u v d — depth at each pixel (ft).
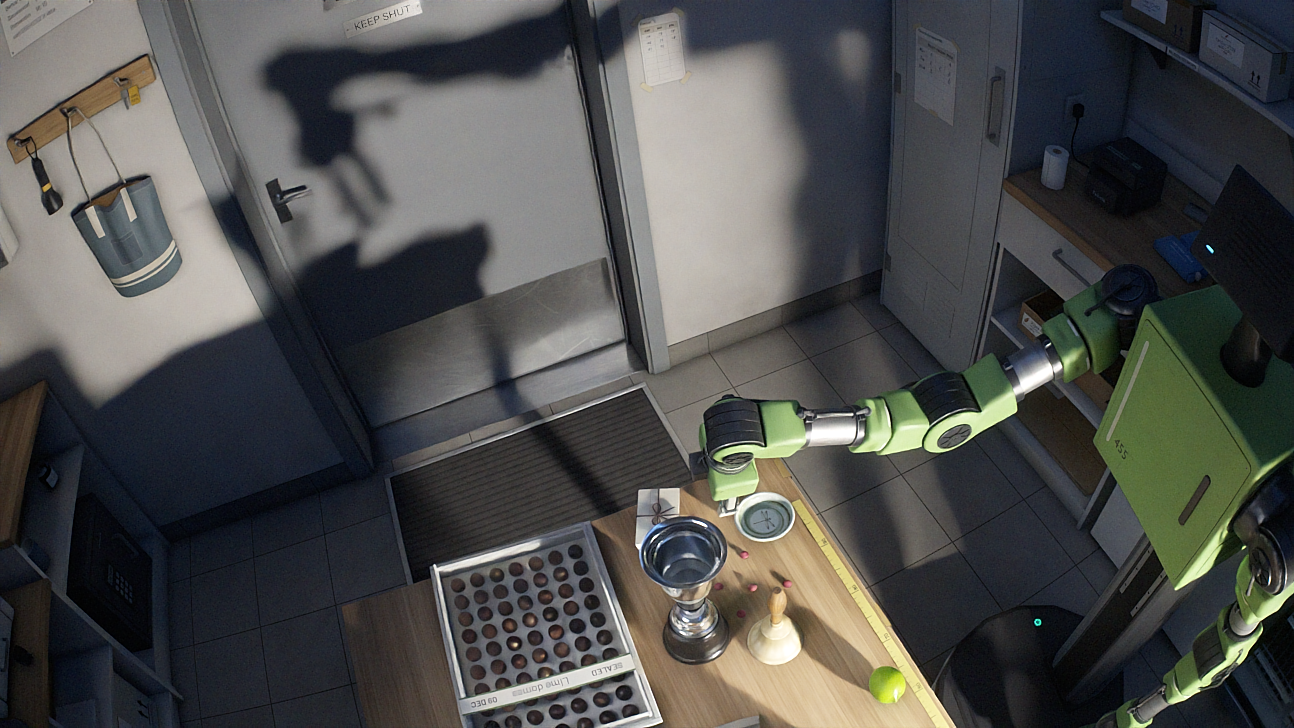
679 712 3.267
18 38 3.953
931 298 8.314
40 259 5.242
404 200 7.354
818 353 9.032
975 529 6.940
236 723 6.080
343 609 3.849
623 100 6.792
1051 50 5.537
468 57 6.687
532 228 8.134
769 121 7.546
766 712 3.206
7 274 5.110
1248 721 4.015
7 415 5.541
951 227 7.466
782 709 3.205
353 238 7.376
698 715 3.243
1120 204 5.551
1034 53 5.487
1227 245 2.023
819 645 3.427
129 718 5.228
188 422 7.046
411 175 7.218
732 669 3.402
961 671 5.089
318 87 6.269
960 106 6.549
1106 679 4.232
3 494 4.710
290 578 7.445
